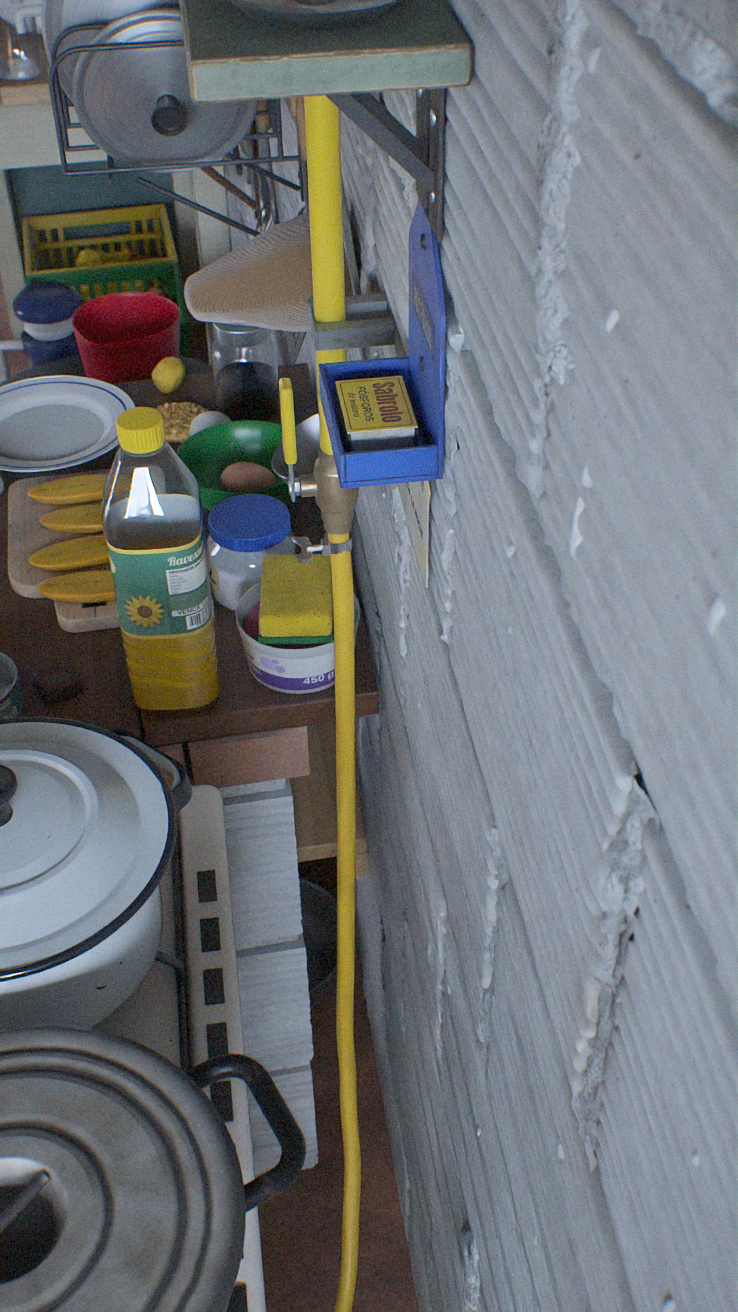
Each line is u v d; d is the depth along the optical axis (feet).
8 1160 2.143
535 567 1.900
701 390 1.195
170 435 5.037
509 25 1.753
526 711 2.062
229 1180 2.130
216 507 4.249
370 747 4.727
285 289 3.508
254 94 1.919
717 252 1.140
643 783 1.560
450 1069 3.422
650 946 1.562
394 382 2.713
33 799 2.592
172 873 3.058
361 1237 5.410
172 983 2.855
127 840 2.579
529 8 1.653
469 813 2.723
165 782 2.693
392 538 3.507
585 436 1.579
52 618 4.299
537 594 1.912
